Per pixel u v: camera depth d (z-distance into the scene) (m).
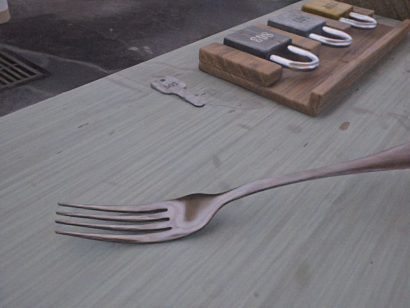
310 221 0.190
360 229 0.188
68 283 0.153
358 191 0.211
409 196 0.211
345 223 0.191
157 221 0.183
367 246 0.180
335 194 0.208
